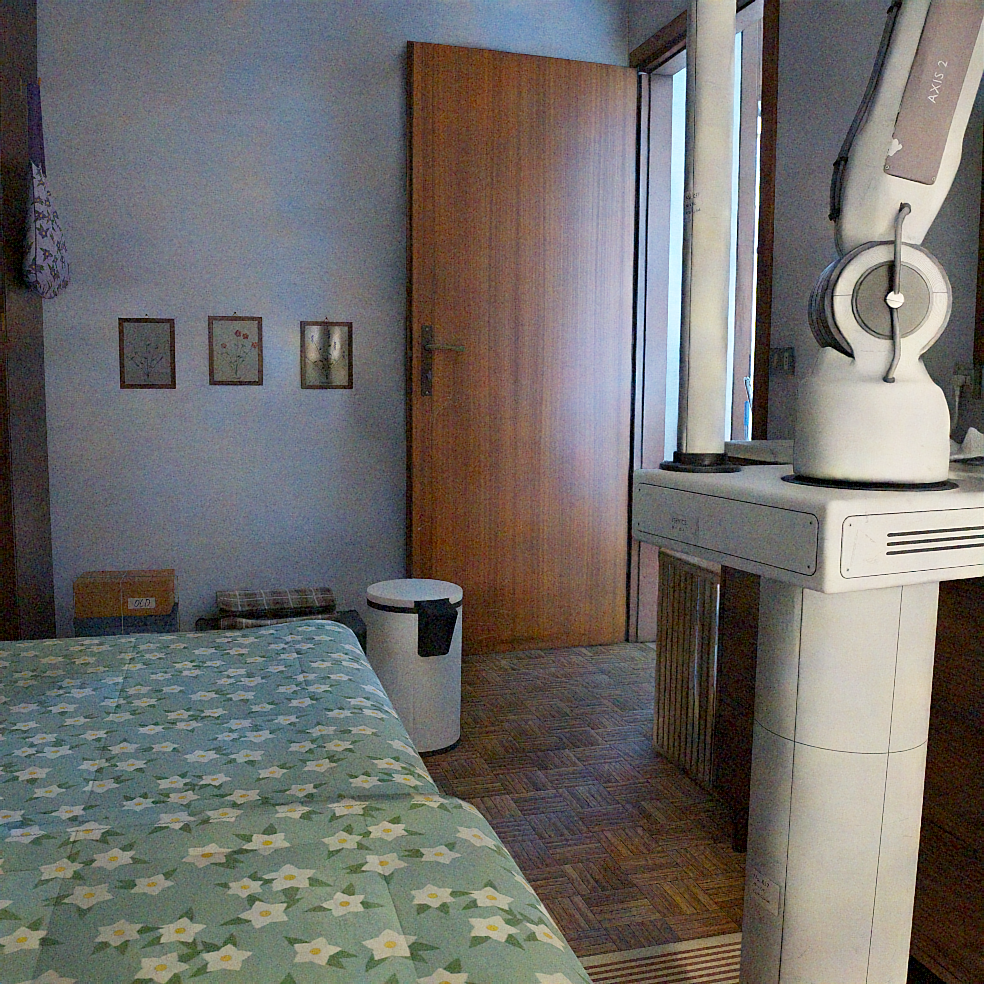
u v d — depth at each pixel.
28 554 2.781
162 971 0.604
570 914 1.777
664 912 1.784
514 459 3.429
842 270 0.882
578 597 3.566
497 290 3.340
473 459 3.382
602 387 3.501
